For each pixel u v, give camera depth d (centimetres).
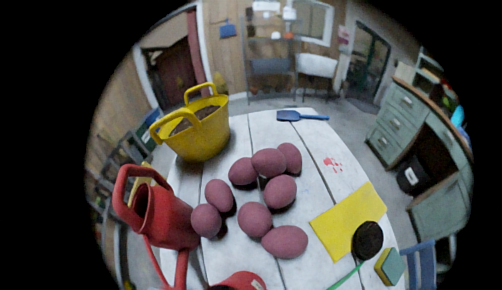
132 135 58.4
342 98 202.0
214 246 18.5
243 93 177.0
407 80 49.9
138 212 9.6
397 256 12.7
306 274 16.3
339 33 84.0
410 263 16.8
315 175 28.3
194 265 15.3
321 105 170.1
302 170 29.1
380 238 15.2
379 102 236.7
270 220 17.5
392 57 92.6
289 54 127.3
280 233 16.2
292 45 114.2
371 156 107.0
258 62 108.5
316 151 32.9
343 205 23.7
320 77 175.5
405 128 57.2
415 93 32.0
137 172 9.7
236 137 35.9
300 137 36.6
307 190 26.0
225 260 17.2
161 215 10.7
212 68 117.3
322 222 21.8
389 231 19.1
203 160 29.5
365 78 178.4
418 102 33.1
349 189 26.2
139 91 63.7
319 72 125.3
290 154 24.7
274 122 40.8
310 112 46.9
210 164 29.7
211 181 20.5
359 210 22.8
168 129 24.8
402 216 66.5
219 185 20.1
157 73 124.3
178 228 13.3
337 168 29.7
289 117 42.7
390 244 17.2
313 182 27.2
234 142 34.6
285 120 41.8
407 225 60.4
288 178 21.5
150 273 31.4
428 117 29.2
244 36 86.1
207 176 27.5
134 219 6.2
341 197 25.1
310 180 27.5
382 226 20.2
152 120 102.6
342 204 23.9
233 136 36.3
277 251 14.9
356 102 213.5
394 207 72.6
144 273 27.8
